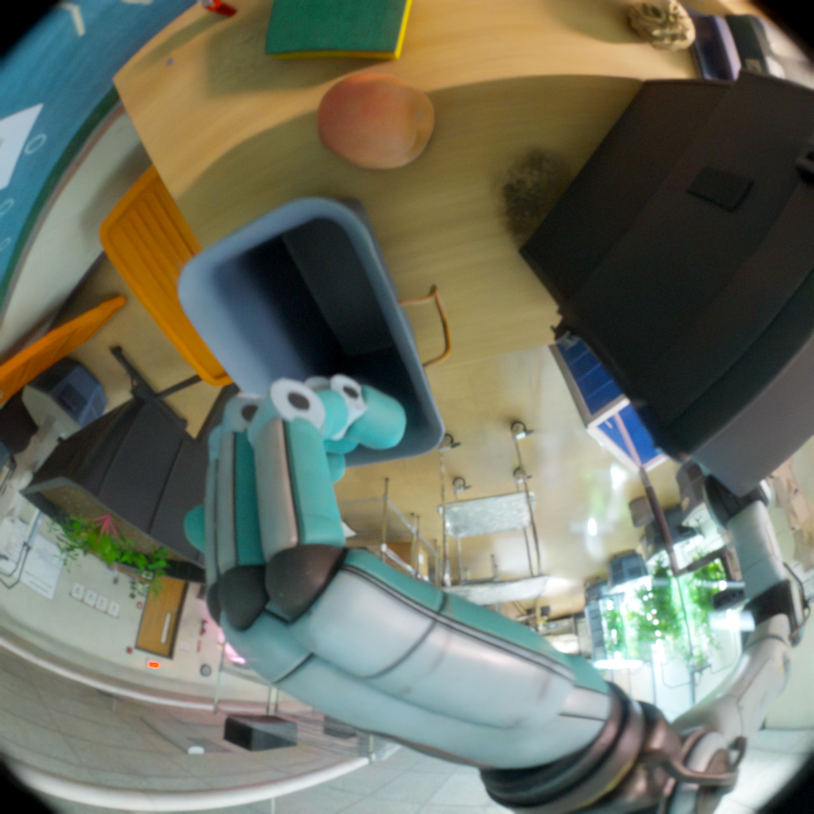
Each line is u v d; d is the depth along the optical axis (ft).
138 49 0.338
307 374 0.948
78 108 0.392
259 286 0.766
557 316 1.073
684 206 0.315
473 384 5.417
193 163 0.679
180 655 14.994
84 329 3.578
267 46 0.397
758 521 0.880
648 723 0.192
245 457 0.280
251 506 0.249
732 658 4.921
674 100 0.332
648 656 8.524
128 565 3.898
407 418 0.950
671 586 7.002
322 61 0.504
